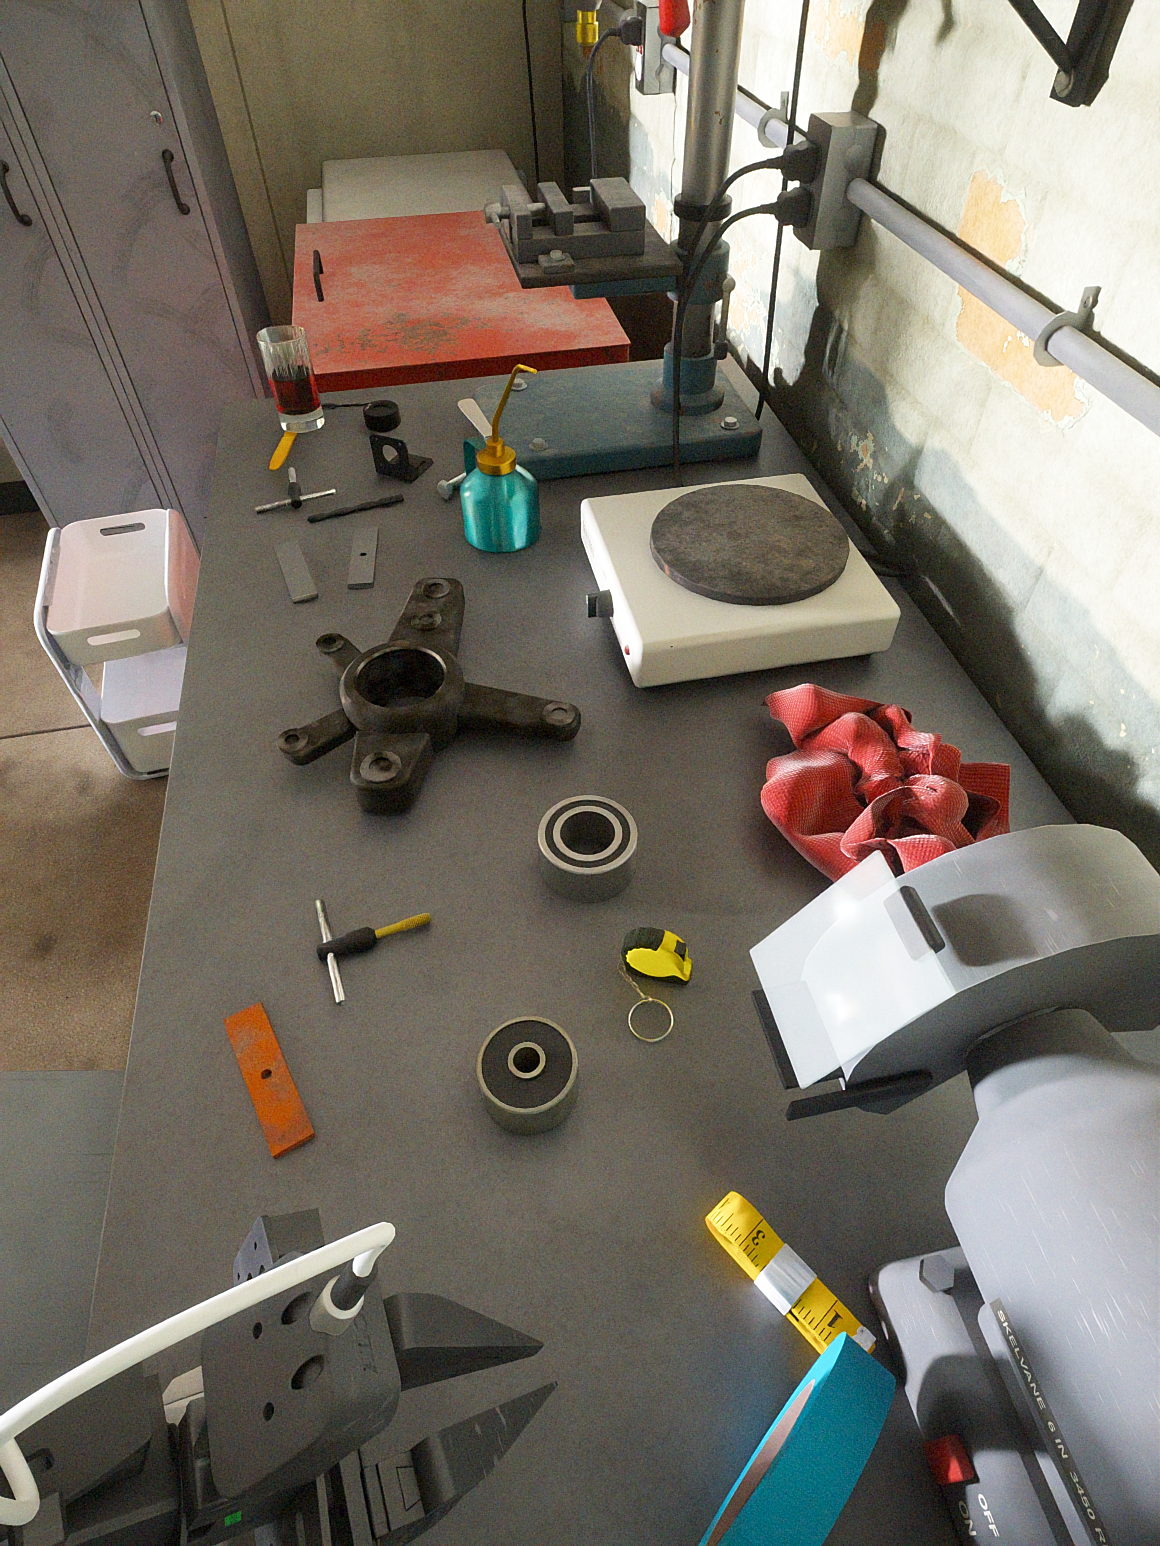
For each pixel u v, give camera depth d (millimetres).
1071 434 650
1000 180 680
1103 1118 324
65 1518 238
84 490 2124
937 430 818
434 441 1078
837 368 985
